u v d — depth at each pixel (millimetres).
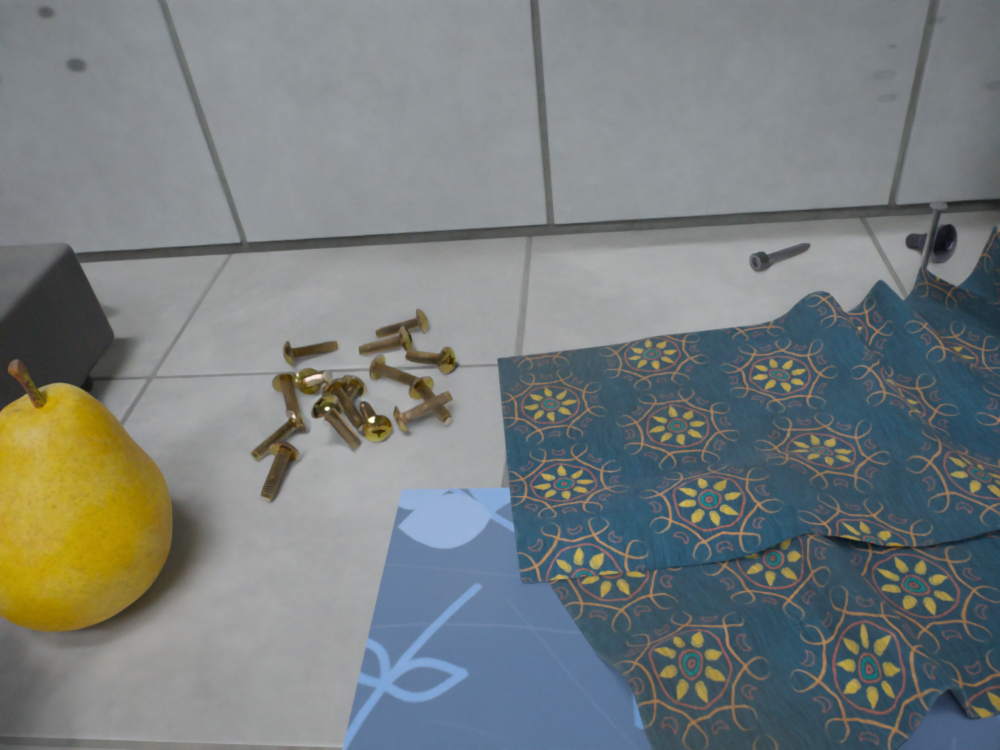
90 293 414
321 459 370
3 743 275
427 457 363
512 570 307
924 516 298
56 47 461
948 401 348
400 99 463
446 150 481
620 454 349
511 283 468
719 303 430
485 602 297
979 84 430
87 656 300
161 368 441
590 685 267
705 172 475
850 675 255
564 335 423
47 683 293
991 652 258
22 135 497
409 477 355
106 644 304
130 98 476
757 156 466
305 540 333
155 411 412
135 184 512
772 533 292
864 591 262
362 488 353
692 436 349
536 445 359
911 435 319
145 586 299
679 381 379
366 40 444
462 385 400
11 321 357
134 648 301
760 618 273
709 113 453
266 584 317
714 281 447
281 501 352
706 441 346
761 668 262
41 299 377
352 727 265
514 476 345
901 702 238
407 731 262
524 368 403
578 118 461
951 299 388
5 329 353
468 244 509
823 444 337
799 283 436
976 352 374
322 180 500
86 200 523
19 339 362
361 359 427
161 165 502
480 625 290
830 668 260
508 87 454
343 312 464
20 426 268
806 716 249
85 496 274
